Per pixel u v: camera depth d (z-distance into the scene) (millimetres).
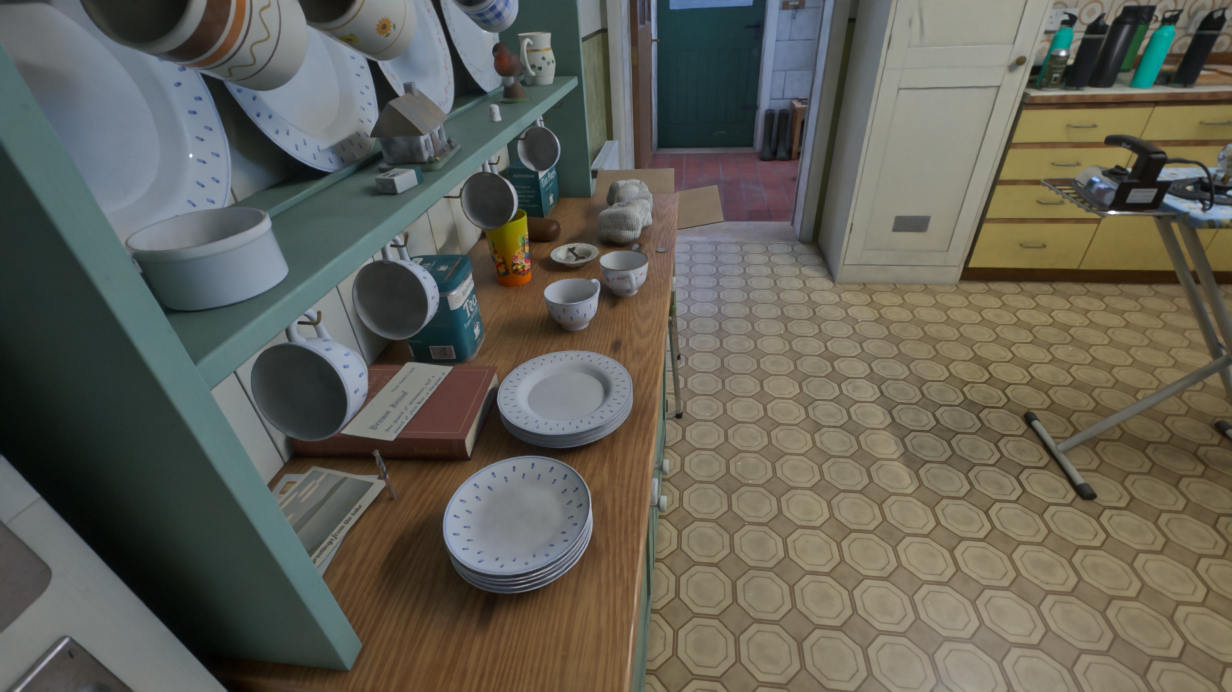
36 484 346
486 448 660
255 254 373
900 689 1219
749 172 4516
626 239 1131
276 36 359
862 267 2776
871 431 1907
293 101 605
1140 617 1329
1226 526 1529
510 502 545
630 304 942
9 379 291
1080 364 2173
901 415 1969
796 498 1677
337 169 637
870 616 1360
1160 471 1703
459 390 703
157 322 276
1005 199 2487
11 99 214
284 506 595
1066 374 2124
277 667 453
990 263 2662
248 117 580
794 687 1231
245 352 346
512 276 1006
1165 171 1404
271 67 371
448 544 492
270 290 389
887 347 2329
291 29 370
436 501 594
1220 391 2003
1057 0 2509
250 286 375
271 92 577
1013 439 1845
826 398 2066
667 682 1252
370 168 656
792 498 1677
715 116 5060
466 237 1148
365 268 574
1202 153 2288
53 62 389
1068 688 1206
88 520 363
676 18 4653
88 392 289
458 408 672
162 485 329
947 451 1813
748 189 4153
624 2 2823
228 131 556
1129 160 2338
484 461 642
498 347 846
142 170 439
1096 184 1270
